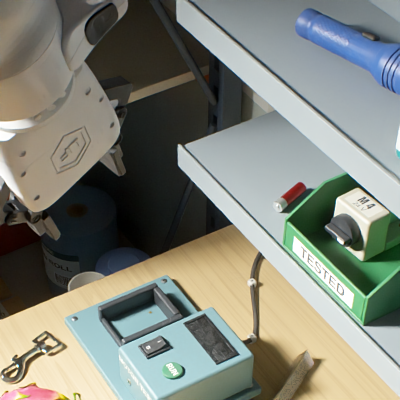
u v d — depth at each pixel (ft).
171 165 5.981
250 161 4.190
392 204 3.041
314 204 3.748
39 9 2.045
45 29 2.074
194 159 4.190
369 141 3.142
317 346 4.520
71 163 2.526
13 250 6.905
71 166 2.540
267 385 4.374
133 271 4.886
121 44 4.882
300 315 4.653
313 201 3.733
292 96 3.308
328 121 3.219
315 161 4.176
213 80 4.758
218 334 4.234
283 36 3.563
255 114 4.849
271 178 4.110
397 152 3.069
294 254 3.771
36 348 4.506
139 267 4.904
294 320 4.633
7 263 6.847
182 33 4.932
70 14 2.176
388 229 3.801
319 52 3.487
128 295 4.582
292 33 3.574
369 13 3.643
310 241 3.826
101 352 4.472
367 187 3.123
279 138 4.289
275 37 3.561
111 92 2.592
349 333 3.573
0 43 2.002
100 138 2.553
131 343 4.219
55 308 4.730
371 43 3.310
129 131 6.367
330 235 3.846
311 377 4.398
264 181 4.098
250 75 3.498
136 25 4.993
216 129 4.931
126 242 6.958
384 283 3.425
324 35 3.422
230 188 4.075
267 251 3.895
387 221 3.650
